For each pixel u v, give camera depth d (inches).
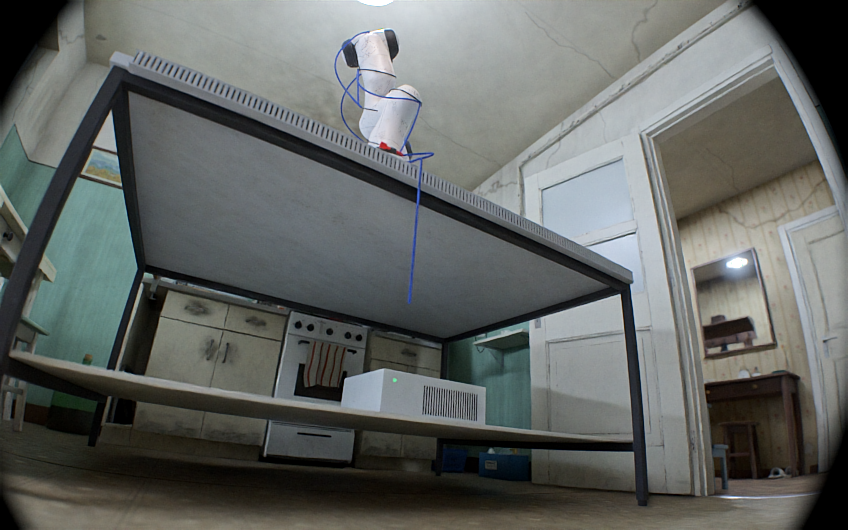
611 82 101.43
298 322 90.41
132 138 37.76
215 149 39.15
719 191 137.21
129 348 78.75
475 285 67.09
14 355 22.18
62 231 89.84
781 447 106.38
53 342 83.30
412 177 40.56
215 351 81.63
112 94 28.44
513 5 85.02
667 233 79.72
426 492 55.69
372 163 38.84
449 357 139.31
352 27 93.76
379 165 39.05
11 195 84.60
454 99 113.23
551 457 81.05
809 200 112.98
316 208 48.47
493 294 70.27
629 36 87.99
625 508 47.20
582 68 98.67
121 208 98.69
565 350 86.43
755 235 128.67
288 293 78.42
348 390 55.81
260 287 76.46
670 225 81.05
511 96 110.23
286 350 87.88
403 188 41.66
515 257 56.39
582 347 83.85
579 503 52.03
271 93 115.26
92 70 102.28
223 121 33.68
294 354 88.54
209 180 44.32
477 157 135.75
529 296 69.79
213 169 42.33
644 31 86.01
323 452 86.00
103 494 26.50
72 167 25.77
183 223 54.35
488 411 115.41
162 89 30.77
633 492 69.87
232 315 85.34
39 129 88.88
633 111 93.81
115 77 28.84
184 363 77.95
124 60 29.16
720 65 74.30
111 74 28.71
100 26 91.12
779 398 110.94
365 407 49.57
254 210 49.94
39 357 23.03
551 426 83.75
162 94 30.74
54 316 84.71
